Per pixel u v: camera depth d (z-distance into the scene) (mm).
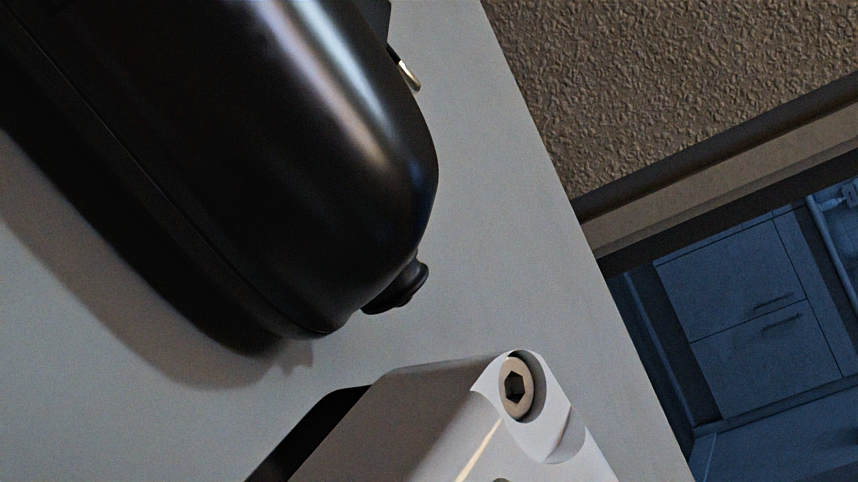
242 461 146
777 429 3889
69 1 126
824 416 3804
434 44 302
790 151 952
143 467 129
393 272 155
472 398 77
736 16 945
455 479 71
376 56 154
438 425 76
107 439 125
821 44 932
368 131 145
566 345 303
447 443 73
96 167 143
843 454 3354
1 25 125
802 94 942
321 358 175
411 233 153
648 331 4194
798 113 1048
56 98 129
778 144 954
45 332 123
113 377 130
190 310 148
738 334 4049
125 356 133
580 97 990
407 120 155
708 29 953
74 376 125
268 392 157
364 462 76
